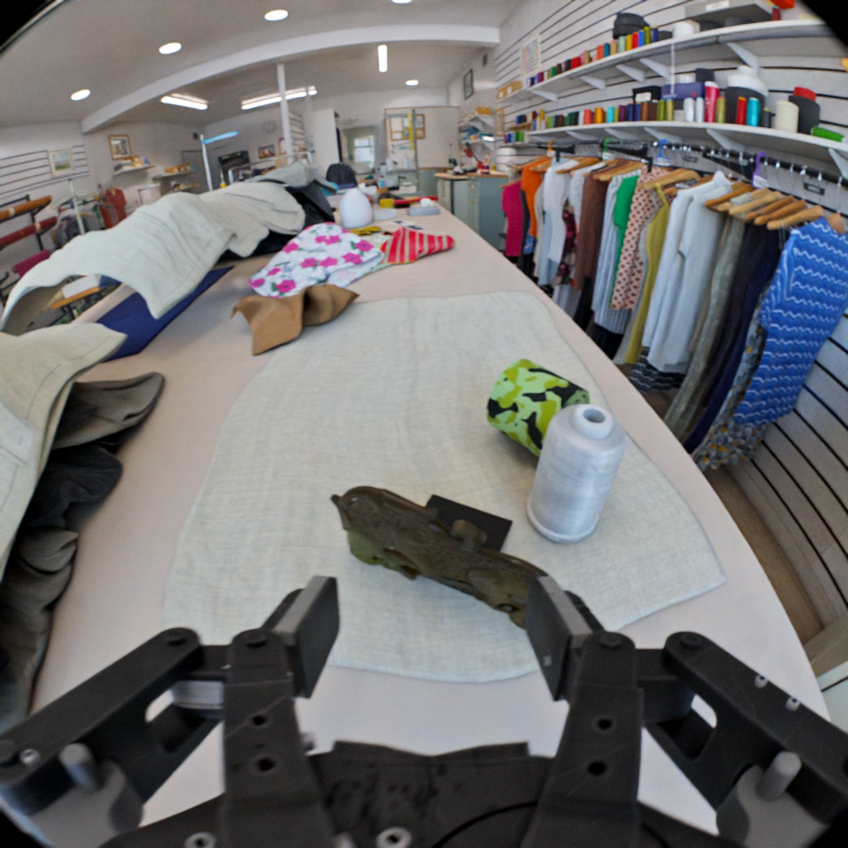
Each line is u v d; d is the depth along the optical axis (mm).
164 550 202
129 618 161
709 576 168
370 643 162
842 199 481
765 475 1044
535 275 2298
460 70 4350
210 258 440
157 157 4215
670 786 88
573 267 1867
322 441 279
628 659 59
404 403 311
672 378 1330
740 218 645
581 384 322
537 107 2380
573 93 1797
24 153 1628
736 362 840
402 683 147
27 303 443
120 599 170
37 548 162
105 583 176
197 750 111
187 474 256
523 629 163
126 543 203
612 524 207
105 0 622
